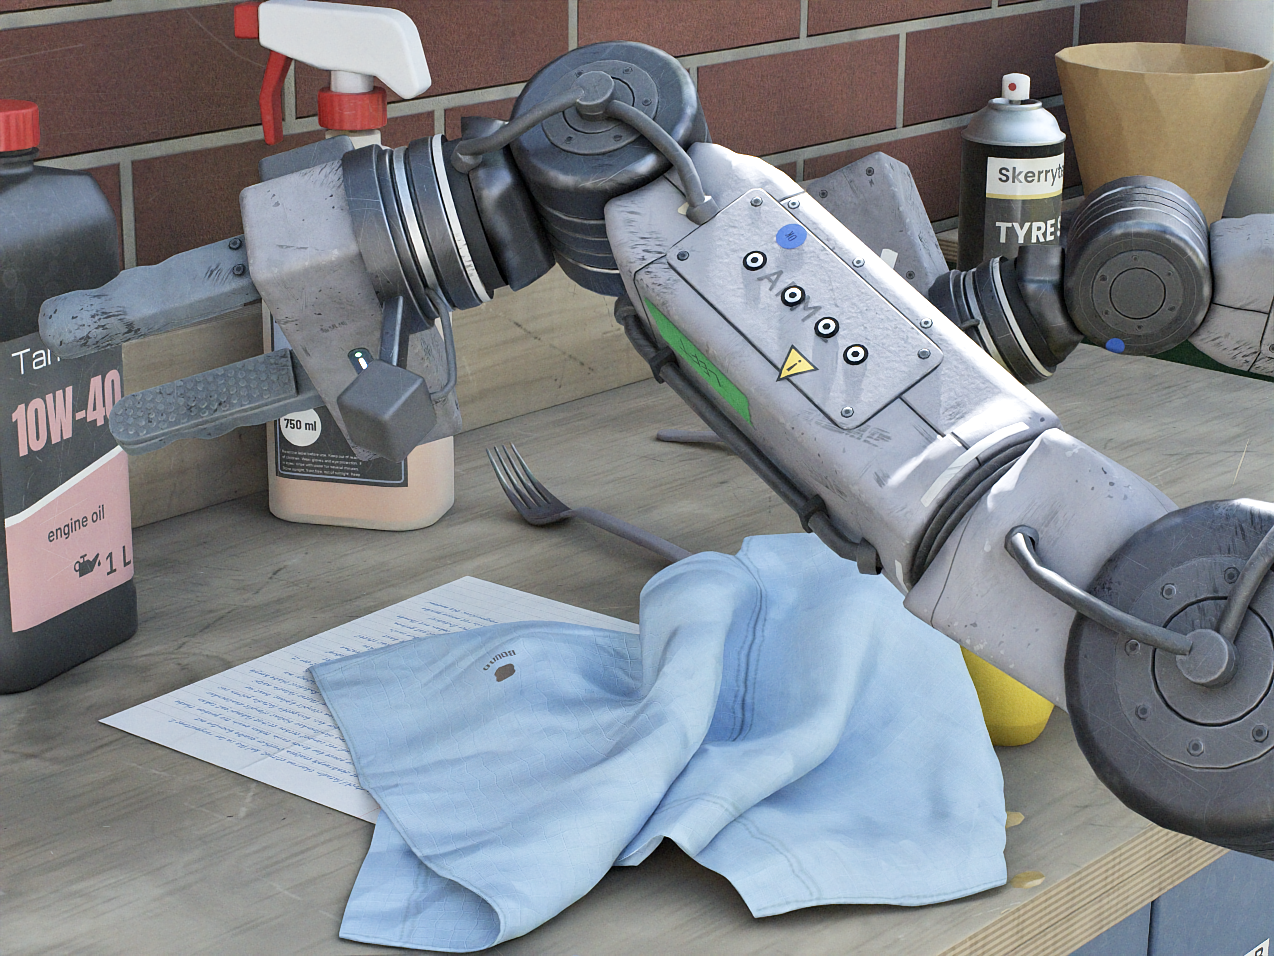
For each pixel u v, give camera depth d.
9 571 1.125
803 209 0.878
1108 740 0.743
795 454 0.847
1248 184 1.926
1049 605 0.777
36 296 1.108
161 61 1.346
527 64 1.548
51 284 1.116
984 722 1.046
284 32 1.312
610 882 0.972
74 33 1.301
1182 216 1.218
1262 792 0.715
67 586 1.157
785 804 1.014
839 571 1.102
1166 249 1.199
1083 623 0.756
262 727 1.108
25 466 1.119
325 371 0.967
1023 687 1.082
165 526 1.363
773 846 0.959
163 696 1.139
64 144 1.311
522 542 1.343
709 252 0.875
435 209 0.913
